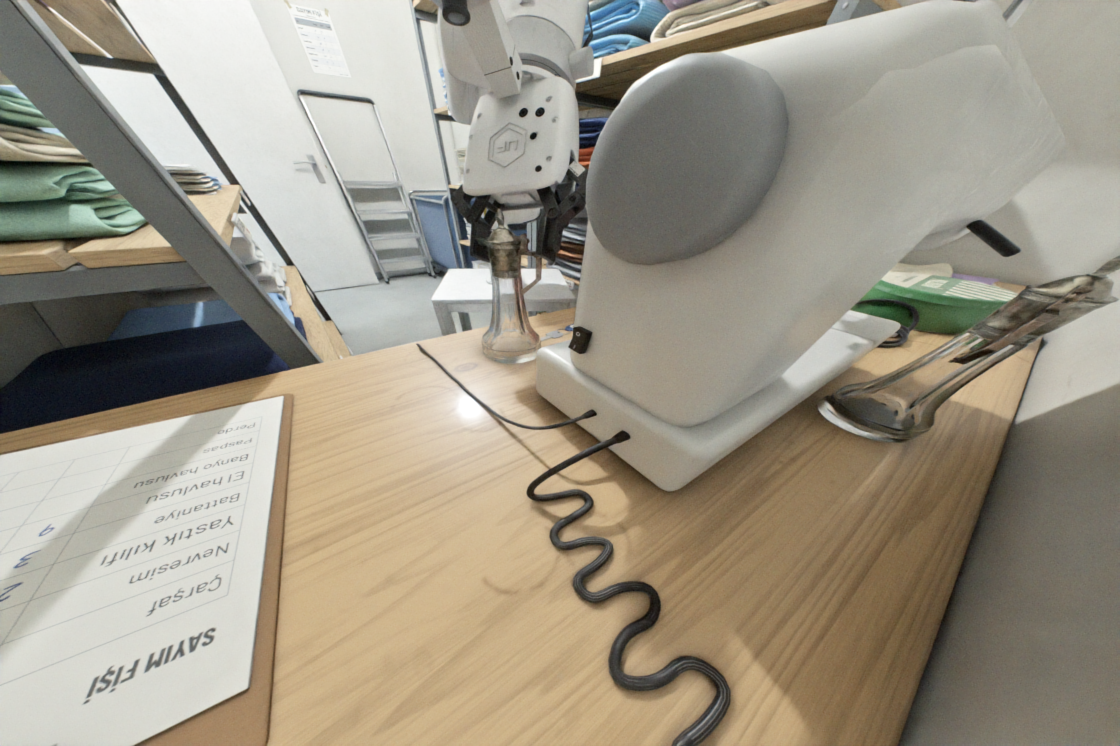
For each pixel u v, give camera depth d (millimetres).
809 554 194
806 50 77
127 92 1444
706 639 157
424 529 201
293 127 1790
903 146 73
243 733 125
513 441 269
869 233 91
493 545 193
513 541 196
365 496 220
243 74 1576
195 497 211
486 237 296
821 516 216
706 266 119
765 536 203
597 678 143
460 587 173
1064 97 617
